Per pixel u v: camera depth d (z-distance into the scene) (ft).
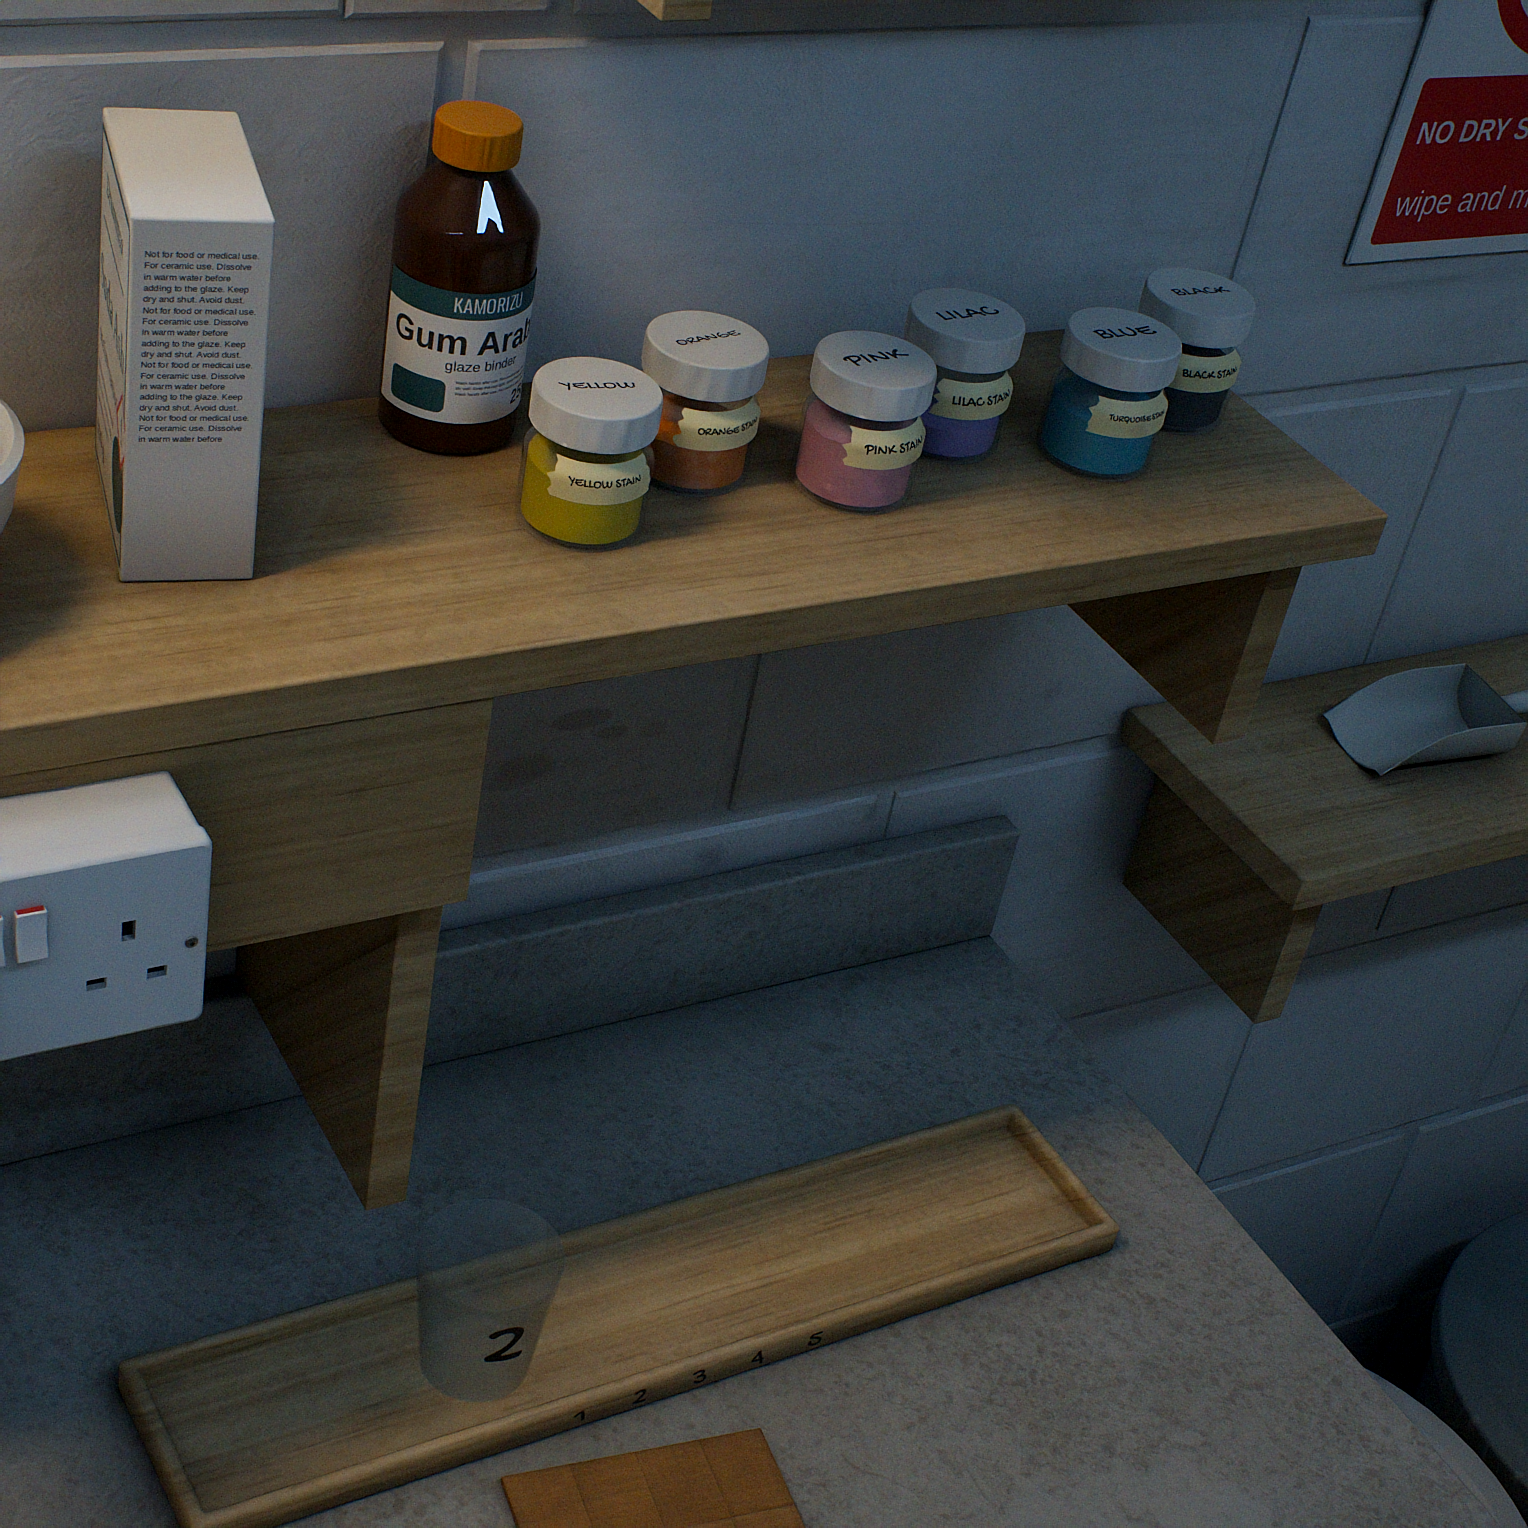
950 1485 3.927
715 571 3.443
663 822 4.525
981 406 3.737
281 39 3.314
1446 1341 6.313
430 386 3.508
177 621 3.142
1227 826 4.720
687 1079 4.567
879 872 4.759
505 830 4.335
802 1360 4.081
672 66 3.609
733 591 3.410
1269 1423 4.134
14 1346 3.851
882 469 3.579
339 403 3.647
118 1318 3.926
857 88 3.784
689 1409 3.964
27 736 2.937
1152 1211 4.488
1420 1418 6.088
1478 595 5.280
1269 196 4.316
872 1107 4.587
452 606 3.269
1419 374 4.791
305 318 3.564
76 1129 4.164
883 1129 4.545
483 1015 4.470
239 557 3.215
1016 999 4.898
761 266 3.893
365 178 3.480
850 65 3.754
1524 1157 6.893
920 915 4.894
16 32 3.143
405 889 3.377
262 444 3.519
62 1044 3.051
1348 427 4.768
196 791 3.112
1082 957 5.363
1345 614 5.100
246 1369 3.862
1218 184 4.248
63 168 3.265
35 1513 3.622
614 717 4.301
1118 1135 4.633
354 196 3.488
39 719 2.938
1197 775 4.777
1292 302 4.496
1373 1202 6.640
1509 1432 6.097
